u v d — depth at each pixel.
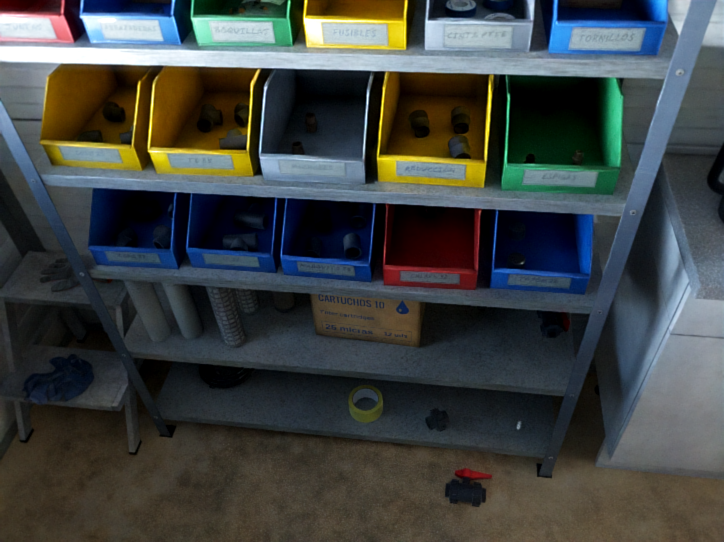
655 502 1.837
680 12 1.292
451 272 1.366
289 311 1.816
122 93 1.531
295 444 2.022
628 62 0.975
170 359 1.744
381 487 1.907
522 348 1.690
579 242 1.463
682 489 1.860
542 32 1.054
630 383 1.624
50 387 1.879
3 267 1.983
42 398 1.866
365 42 1.032
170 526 1.852
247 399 1.995
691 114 1.446
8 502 1.926
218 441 2.042
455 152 1.253
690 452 1.684
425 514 1.843
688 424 1.596
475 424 1.897
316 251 1.466
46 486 1.958
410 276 1.403
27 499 1.930
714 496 1.841
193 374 2.073
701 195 1.405
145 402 1.924
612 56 0.986
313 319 1.708
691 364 1.431
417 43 1.046
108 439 2.064
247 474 1.956
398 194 1.222
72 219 1.981
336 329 1.718
